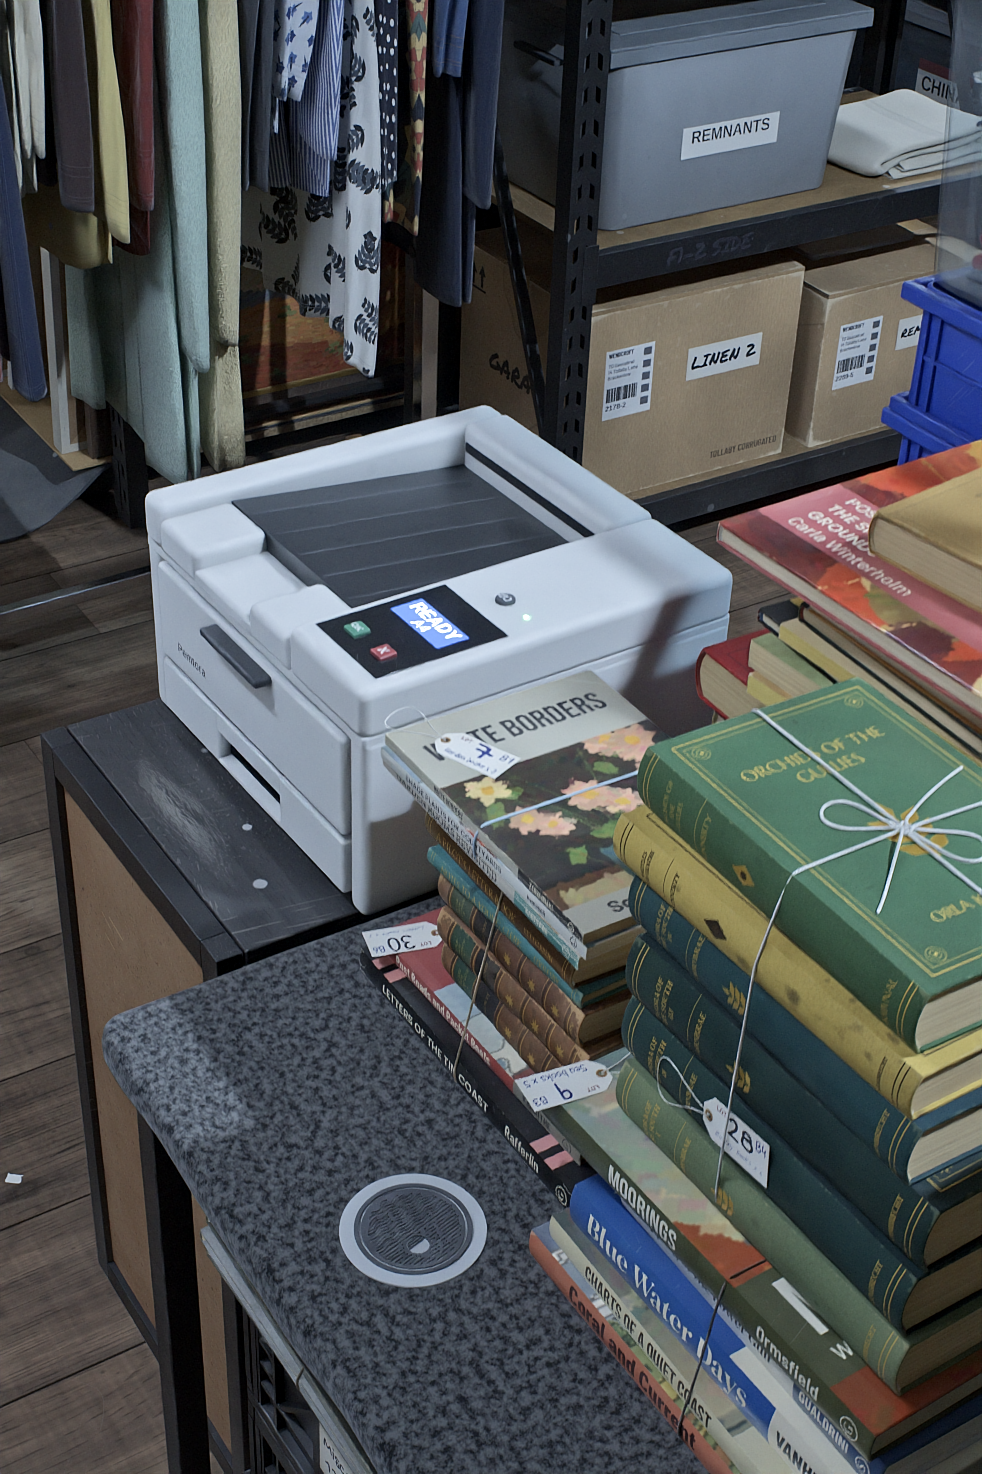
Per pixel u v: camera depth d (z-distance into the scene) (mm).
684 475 3669
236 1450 2011
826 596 1364
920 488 1486
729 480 3669
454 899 1487
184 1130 1452
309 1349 1311
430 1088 1495
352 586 1704
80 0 2550
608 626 1659
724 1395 1227
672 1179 1249
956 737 1327
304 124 2806
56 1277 2286
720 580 1711
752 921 1120
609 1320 1297
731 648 1528
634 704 1726
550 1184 1408
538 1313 1329
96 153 2657
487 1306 1332
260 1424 1684
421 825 1652
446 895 1497
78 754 1858
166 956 1768
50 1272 2292
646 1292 1268
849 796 1147
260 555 1774
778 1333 1156
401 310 3868
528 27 3286
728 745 1184
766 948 1106
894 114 3710
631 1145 1271
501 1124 1450
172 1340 1712
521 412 3632
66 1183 2401
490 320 3639
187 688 1839
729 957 1141
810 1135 1115
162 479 3852
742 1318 1182
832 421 3789
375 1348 1302
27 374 2669
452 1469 1230
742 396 3645
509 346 3606
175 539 1765
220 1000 1564
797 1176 1139
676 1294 1246
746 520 1438
